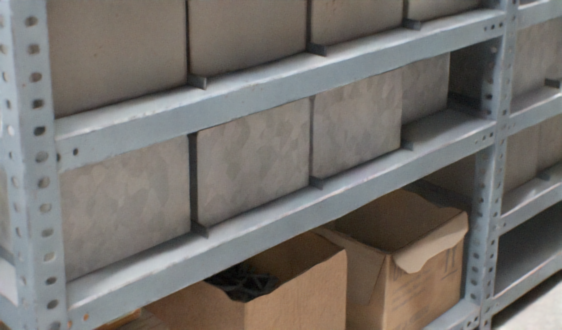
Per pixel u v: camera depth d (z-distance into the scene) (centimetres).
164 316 144.6
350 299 151.8
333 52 127.6
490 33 151.9
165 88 109.3
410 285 156.9
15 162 92.4
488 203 164.8
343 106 134.1
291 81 118.3
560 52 183.8
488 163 163.0
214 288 133.0
